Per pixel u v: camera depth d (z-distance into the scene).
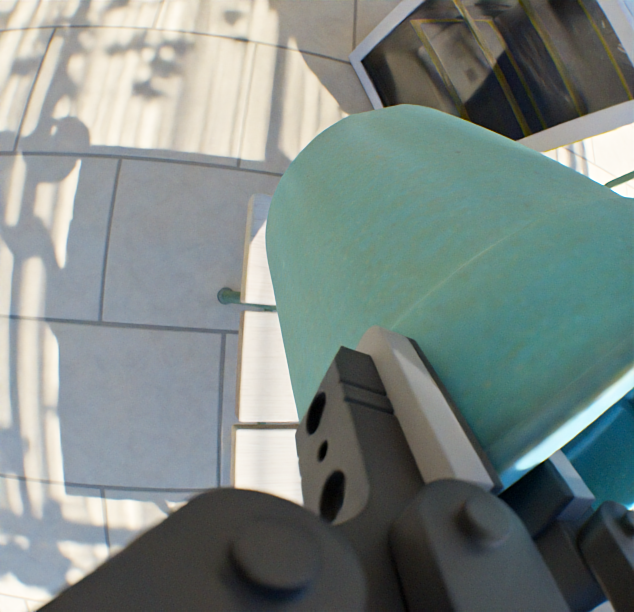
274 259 0.167
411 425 0.051
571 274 0.064
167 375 1.049
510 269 0.072
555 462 0.051
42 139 0.914
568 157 1.575
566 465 0.052
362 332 0.095
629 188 1.778
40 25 0.873
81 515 0.960
